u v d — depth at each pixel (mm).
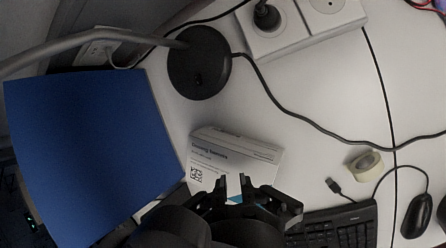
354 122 253
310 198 313
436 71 167
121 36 190
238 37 302
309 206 318
